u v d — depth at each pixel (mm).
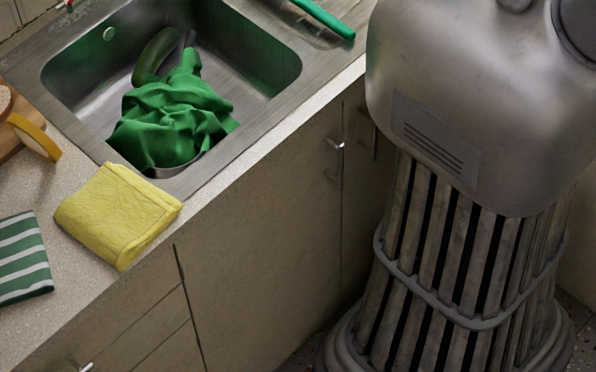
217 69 1953
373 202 2135
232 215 1686
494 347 1892
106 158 1639
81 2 1856
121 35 1890
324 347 2230
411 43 1352
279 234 1871
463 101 1327
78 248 1543
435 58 1334
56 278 1512
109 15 1835
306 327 2271
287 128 1668
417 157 1504
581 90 1287
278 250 1909
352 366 2151
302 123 1673
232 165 1627
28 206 1591
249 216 1736
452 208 1640
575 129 1304
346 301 2373
